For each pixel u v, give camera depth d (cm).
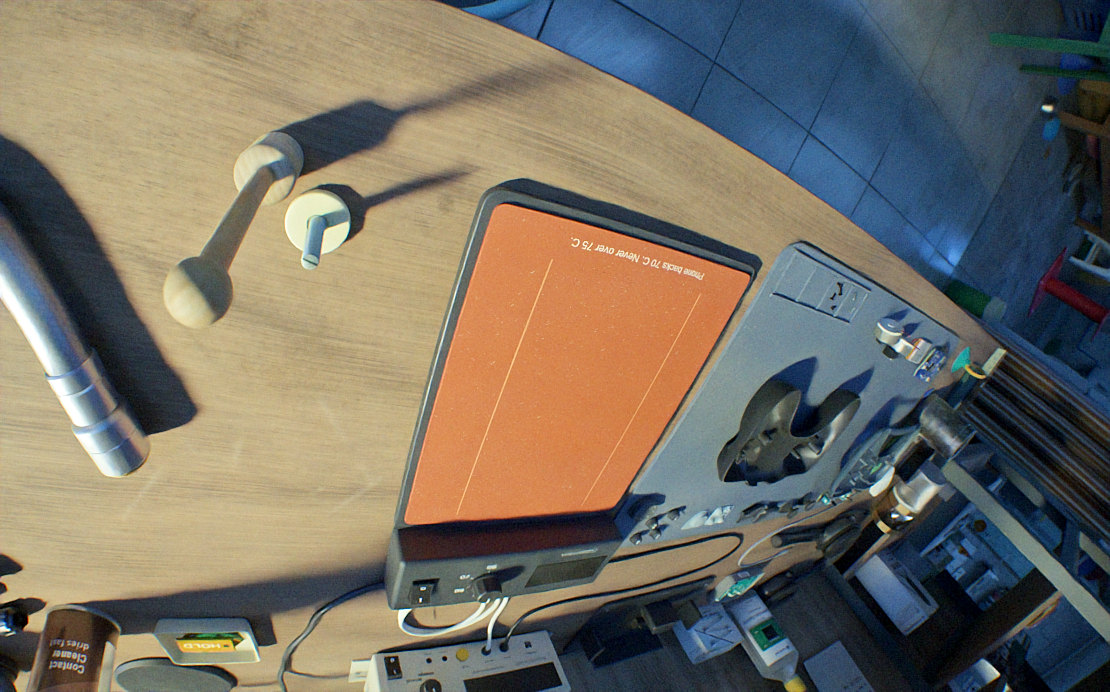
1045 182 192.2
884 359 40.9
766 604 71.3
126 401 15.9
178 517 21.3
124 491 19.0
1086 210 254.8
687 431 33.4
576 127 18.1
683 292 24.2
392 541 27.4
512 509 29.8
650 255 22.0
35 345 11.8
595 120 18.2
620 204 21.0
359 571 29.7
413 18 13.5
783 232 25.9
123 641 25.4
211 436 19.6
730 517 46.9
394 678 36.0
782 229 25.7
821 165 121.8
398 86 14.7
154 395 17.2
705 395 31.6
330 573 28.8
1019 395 155.7
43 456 16.0
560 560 31.5
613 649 56.3
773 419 35.2
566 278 21.1
